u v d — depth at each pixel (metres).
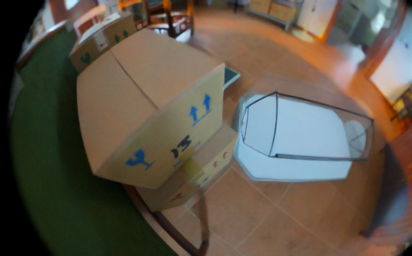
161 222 0.424
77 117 0.306
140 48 0.261
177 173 0.368
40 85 0.095
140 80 0.205
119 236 0.168
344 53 1.738
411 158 0.283
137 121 0.167
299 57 1.331
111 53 0.263
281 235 0.553
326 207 0.617
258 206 0.639
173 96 0.190
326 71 1.273
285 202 0.648
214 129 0.409
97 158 0.135
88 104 0.178
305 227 0.567
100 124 0.161
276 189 0.685
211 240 0.540
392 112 1.164
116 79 0.208
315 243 0.502
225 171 0.726
